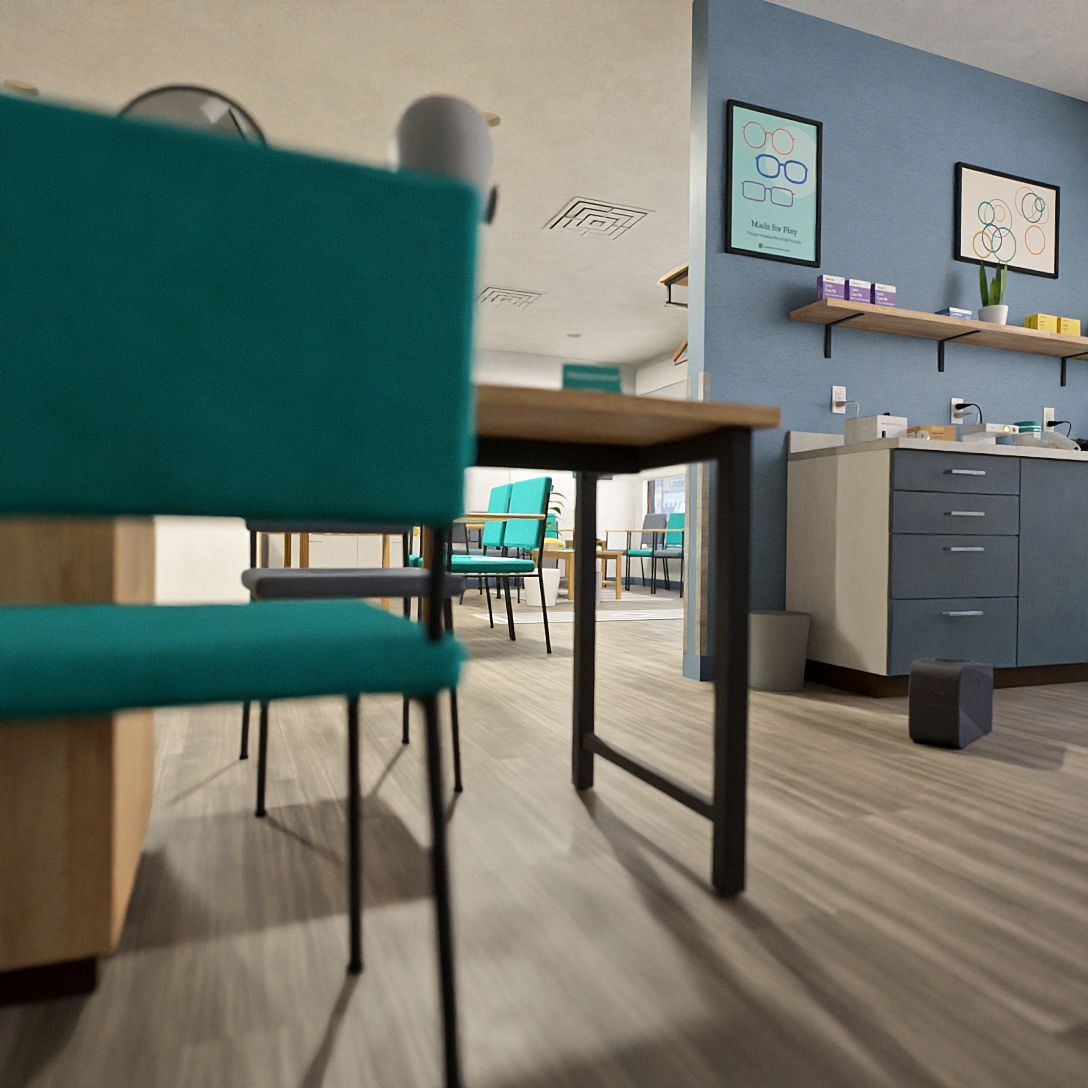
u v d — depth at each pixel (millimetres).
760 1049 862
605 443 1452
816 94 3298
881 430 2914
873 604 2826
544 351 9212
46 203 476
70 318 489
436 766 633
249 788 1732
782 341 3251
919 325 3324
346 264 548
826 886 1273
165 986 969
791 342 3268
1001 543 2941
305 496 558
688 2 3215
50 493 497
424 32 3425
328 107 4033
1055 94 3818
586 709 1739
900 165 3469
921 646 2803
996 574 2934
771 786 1791
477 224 583
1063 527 3062
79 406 497
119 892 977
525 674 3234
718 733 1241
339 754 2012
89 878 923
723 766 1228
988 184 3649
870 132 3406
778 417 1210
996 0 3181
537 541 3847
